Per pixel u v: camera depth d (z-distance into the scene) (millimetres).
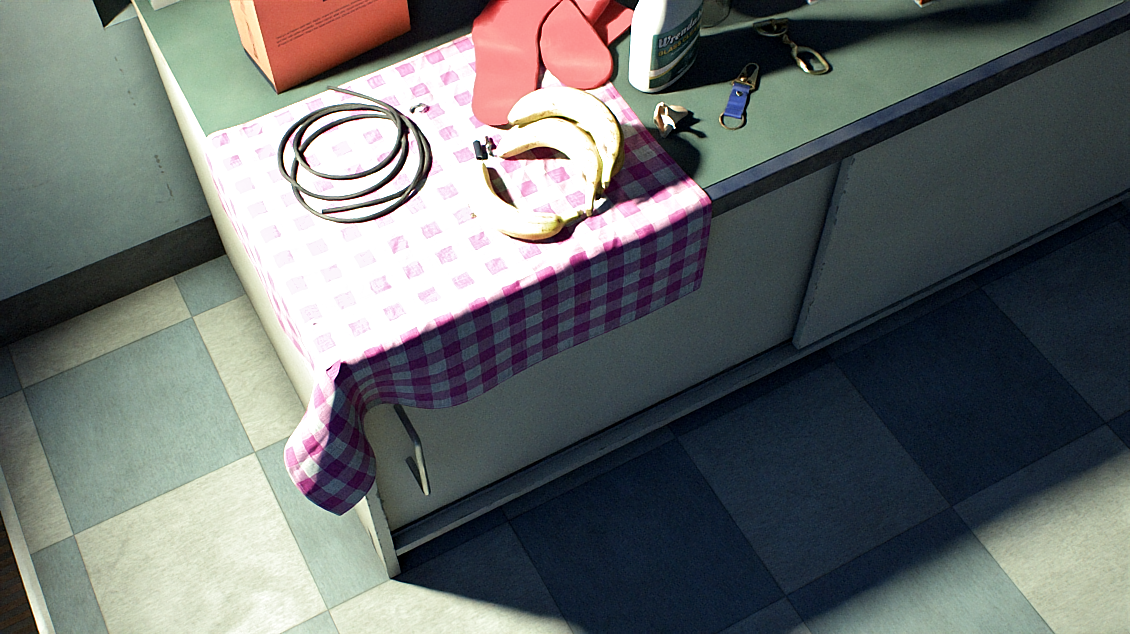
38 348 2109
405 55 1608
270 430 2000
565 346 1534
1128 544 1829
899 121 1519
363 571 1858
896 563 1828
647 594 1818
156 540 1901
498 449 1758
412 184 1472
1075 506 1866
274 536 1896
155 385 2057
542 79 1572
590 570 1843
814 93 1539
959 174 1741
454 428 1651
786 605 1800
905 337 2045
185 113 1694
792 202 1626
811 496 1894
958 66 1554
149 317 2135
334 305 1390
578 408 1780
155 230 2078
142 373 2072
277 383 2049
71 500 1946
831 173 1617
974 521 1859
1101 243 2133
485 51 1578
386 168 1501
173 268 2168
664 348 1767
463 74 1583
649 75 1521
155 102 1877
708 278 1673
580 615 1805
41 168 1868
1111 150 1929
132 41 1775
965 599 1793
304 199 1479
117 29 1748
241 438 1994
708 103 1538
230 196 1501
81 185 1930
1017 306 2069
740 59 1578
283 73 1559
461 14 1646
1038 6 1607
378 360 1360
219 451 1983
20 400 2053
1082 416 1950
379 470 1640
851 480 1906
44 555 1895
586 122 1427
